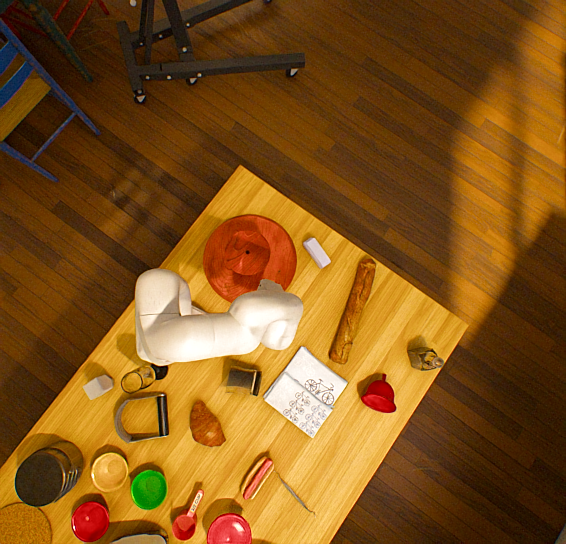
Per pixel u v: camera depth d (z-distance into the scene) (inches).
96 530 39.33
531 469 72.61
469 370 75.50
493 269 78.67
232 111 84.02
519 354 75.99
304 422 41.12
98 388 38.57
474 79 85.43
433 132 83.40
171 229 79.79
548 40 87.02
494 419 74.03
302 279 44.18
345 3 88.35
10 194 80.86
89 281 78.02
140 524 40.05
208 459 41.08
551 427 73.82
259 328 25.60
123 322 43.34
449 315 43.58
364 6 88.24
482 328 76.77
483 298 77.72
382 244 79.43
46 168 81.80
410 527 70.96
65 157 82.21
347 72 85.59
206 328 23.30
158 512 40.24
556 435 73.59
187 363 42.65
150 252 79.01
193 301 43.74
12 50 56.17
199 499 38.99
